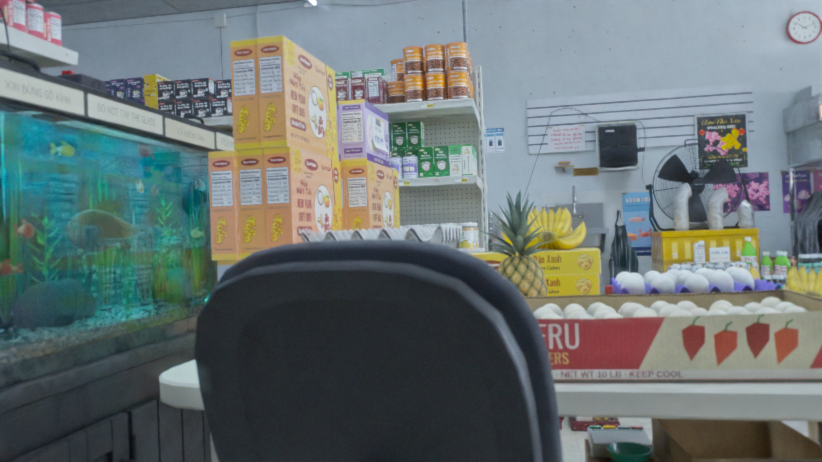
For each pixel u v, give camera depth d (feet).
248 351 2.549
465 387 2.227
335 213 5.517
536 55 18.187
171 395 3.887
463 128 12.005
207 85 11.380
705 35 17.432
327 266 2.242
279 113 4.641
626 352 3.392
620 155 17.001
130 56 20.309
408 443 2.381
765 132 17.166
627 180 17.755
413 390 2.310
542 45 18.161
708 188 17.400
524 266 5.081
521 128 18.248
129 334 4.835
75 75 4.598
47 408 3.922
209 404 2.631
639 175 17.702
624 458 5.212
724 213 17.329
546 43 18.142
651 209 16.690
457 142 12.023
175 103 11.473
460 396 2.244
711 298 4.378
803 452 5.303
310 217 4.960
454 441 2.303
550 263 5.719
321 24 19.257
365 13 19.031
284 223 4.643
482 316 2.059
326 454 2.543
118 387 4.595
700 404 3.220
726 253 15.310
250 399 2.614
